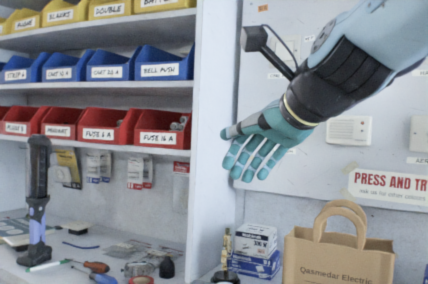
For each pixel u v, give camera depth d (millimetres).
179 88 952
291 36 949
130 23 1003
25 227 1233
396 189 848
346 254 716
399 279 911
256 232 970
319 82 403
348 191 897
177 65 909
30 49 1436
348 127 861
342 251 719
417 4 266
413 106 830
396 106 846
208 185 953
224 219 1053
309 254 744
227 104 1021
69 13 1080
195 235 910
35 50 1456
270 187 991
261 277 956
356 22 329
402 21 284
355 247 799
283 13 965
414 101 828
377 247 781
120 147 1009
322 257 734
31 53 1526
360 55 357
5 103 1467
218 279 866
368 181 876
